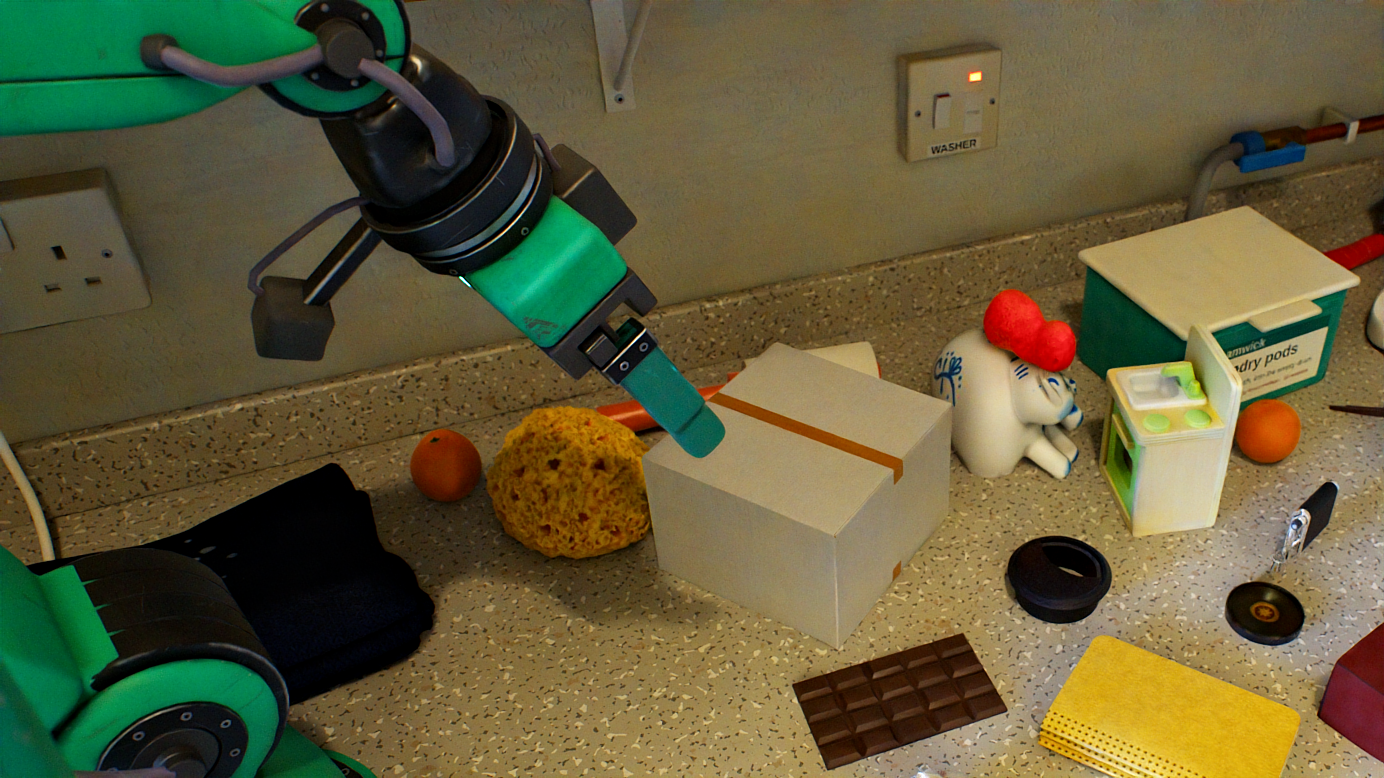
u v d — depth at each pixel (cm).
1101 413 103.9
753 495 78.0
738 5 92.1
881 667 80.0
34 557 85.2
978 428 93.2
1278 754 74.4
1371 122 124.6
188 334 87.1
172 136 79.8
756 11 93.0
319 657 75.4
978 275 114.9
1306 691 80.8
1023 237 115.0
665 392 53.0
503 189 46.2
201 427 89.4
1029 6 103.6
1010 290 92.0
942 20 100.6
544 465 84.4
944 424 86.2
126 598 47.1
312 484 85.7
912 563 88.6
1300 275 102.7
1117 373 91.3
